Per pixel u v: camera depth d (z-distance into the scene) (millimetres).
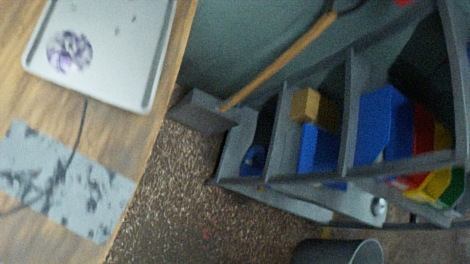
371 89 670
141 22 750
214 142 1489
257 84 967
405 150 496
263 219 1309
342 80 874
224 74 1295
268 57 1031
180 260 1262
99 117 665
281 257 1211
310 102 941
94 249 558
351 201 858
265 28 919
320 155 837
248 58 1105
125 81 693
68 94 686
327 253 972
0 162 629
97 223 577
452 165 265
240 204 1353
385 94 555
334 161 823
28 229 576
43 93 687
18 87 692
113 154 634
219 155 1461
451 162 263
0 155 633
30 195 602
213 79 1381
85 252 556
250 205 1346
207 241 1290
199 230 1316
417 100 643
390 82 675
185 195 1390
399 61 629
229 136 1366
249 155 1272
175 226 1332
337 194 879
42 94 686
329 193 886
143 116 665
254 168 1185
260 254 1234
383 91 567
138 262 1270
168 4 766
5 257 552
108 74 700
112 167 624
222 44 1123
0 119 664
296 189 908
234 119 1205
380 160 558
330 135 862
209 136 1503
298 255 1159
